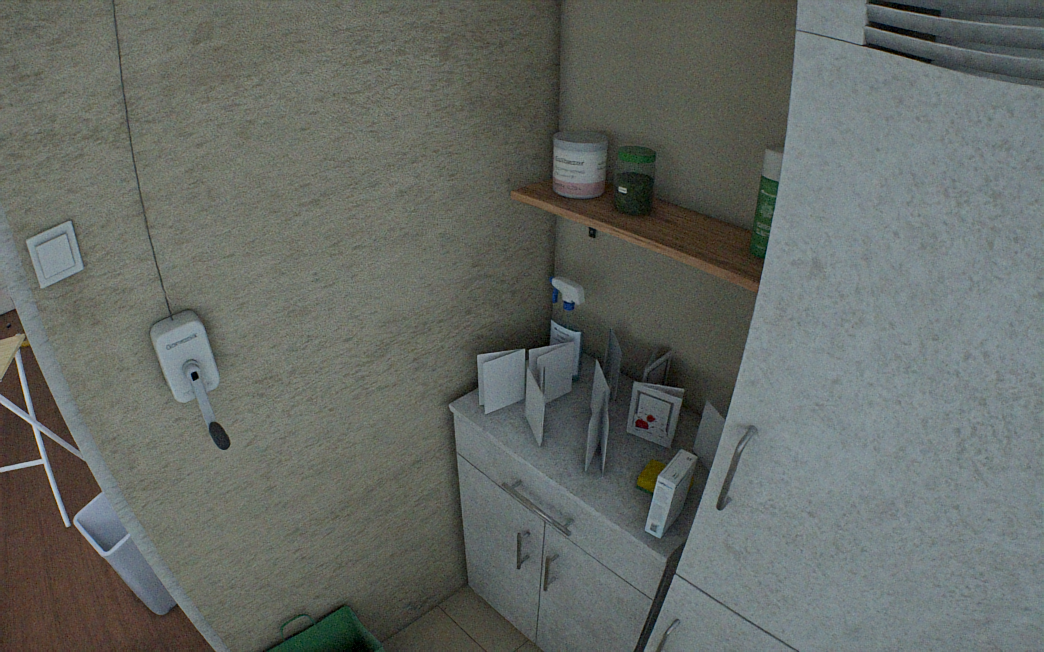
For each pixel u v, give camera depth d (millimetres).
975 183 367
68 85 577
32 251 622
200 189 804
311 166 928
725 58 932
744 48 894
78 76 582
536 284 1477
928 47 354
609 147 1220
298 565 1273
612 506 1092
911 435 497
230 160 820
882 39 386
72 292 701
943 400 457
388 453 1344
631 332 1385
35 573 1666
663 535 1025
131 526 1048
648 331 1343
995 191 355
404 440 1365
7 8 487
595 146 1102
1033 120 314
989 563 448
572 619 1356
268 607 1251
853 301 510
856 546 590
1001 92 323
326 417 1170
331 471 1238
